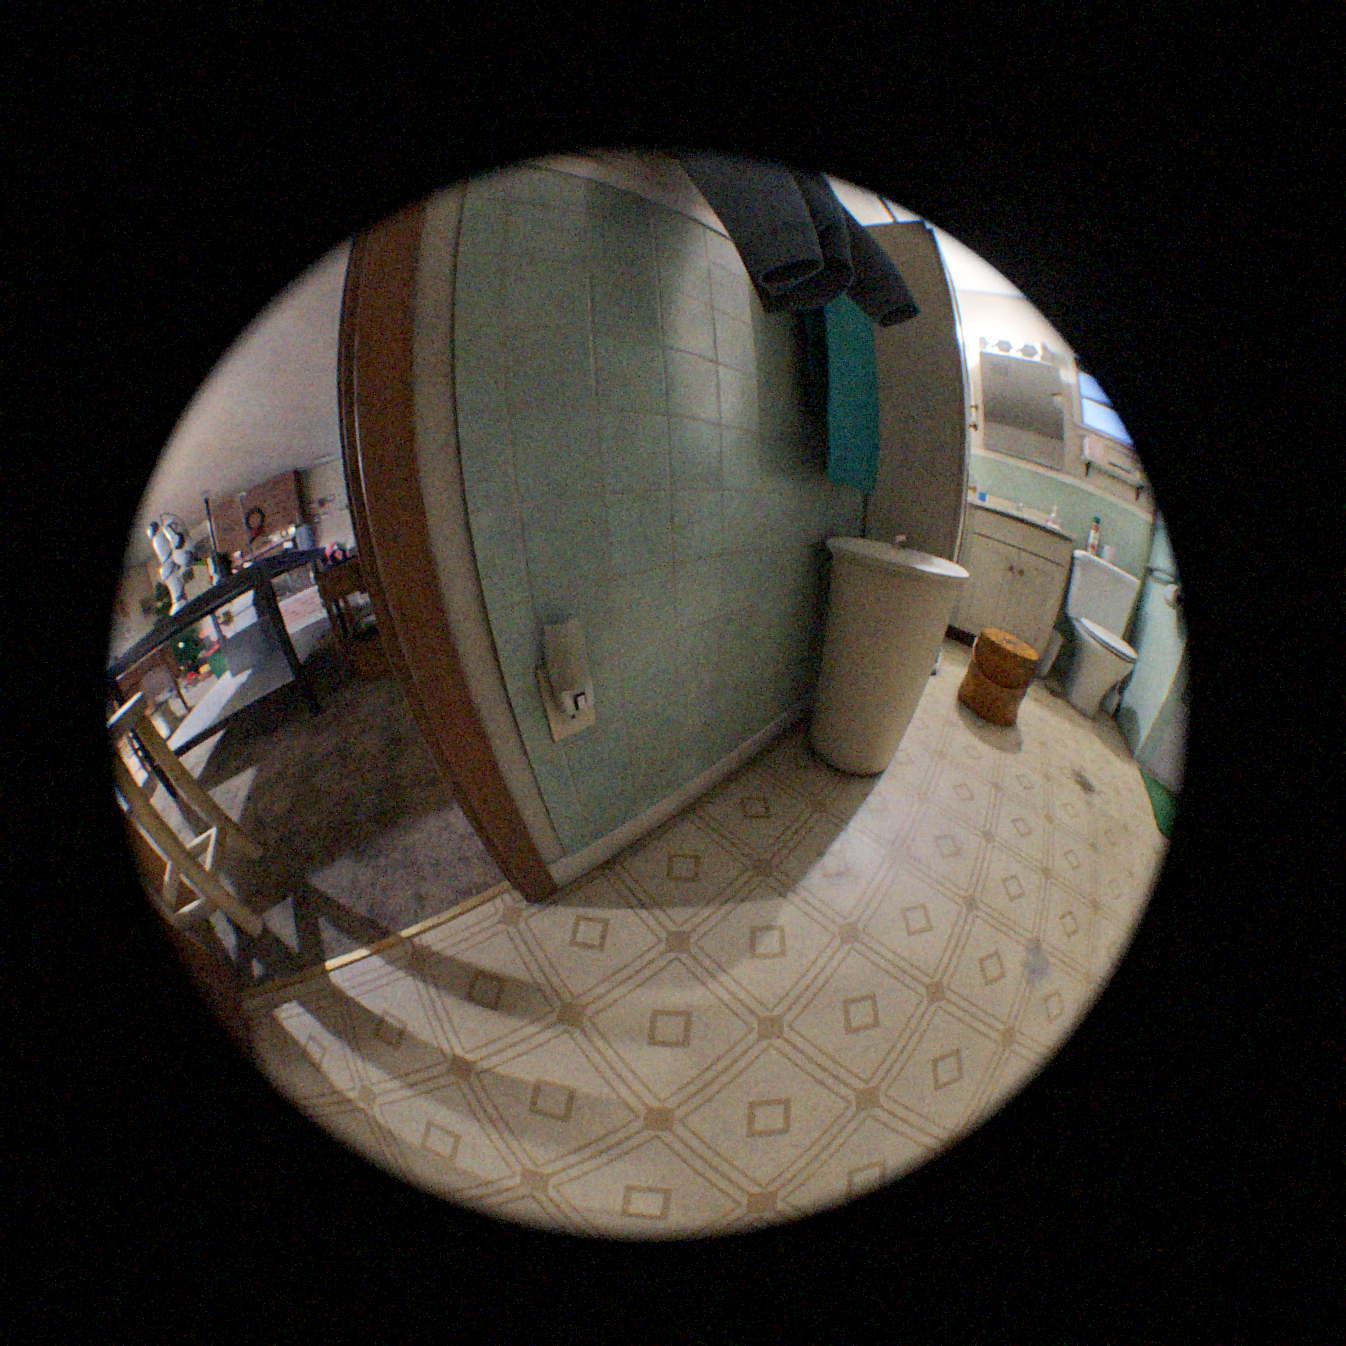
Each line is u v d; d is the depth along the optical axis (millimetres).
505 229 120
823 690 816
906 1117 144
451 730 362
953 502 611
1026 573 979
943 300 272
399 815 749
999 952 316
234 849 505
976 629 1328
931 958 376
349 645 1483
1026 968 253
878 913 491
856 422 509
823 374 456
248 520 2444
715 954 487
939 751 832
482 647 364
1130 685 595
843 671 720
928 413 536
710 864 650
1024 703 965
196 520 1665
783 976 433
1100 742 639
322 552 1779
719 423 421
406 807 774
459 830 724
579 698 416
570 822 561
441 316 164
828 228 106
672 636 541
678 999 422
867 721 715
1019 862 455
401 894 557
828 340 361
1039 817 526
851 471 547
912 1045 254
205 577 2280
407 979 401
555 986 441
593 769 546
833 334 364
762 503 550
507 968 461
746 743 850
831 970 422
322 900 489
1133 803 345
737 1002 407
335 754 953
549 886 584
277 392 966
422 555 272
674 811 757
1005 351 574
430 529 276
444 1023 347
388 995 361
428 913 531
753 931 516
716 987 434
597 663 471
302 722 1140
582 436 322
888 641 602
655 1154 189
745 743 848
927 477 639
